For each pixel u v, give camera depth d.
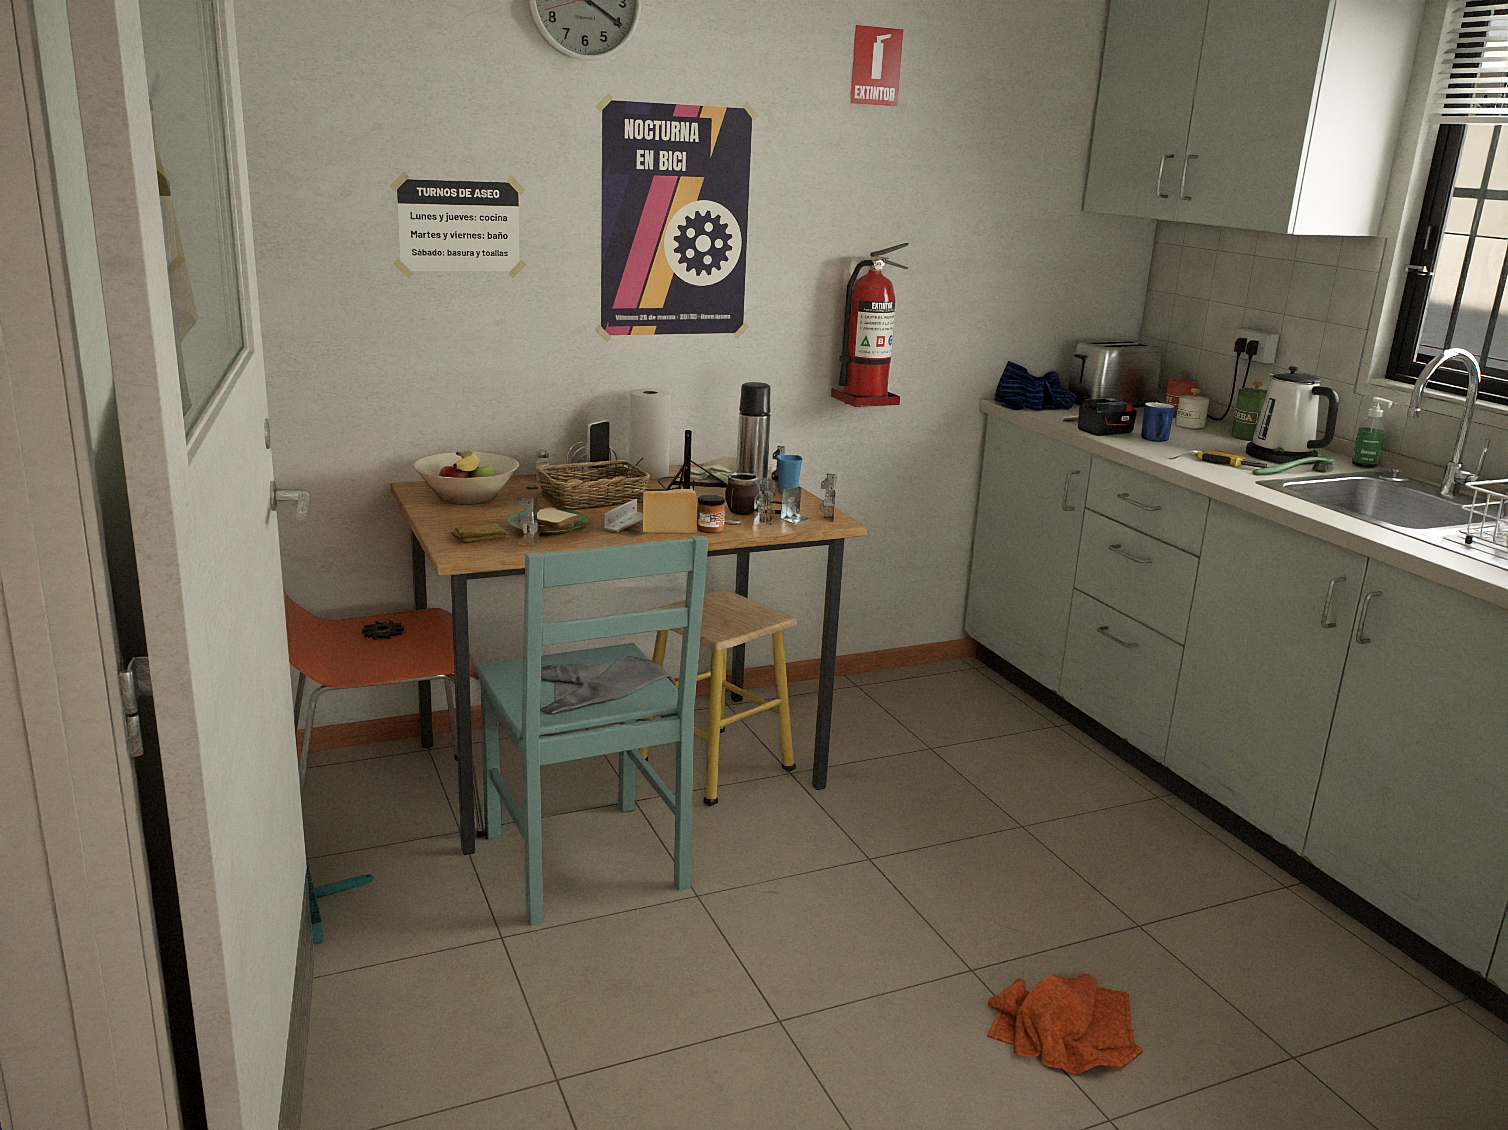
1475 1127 2.239
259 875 1.731
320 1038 2.314
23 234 1.097
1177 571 3.183
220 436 1.563
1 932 1.285
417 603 3.262
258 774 1.773
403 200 3.011
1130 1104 2.252
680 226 3.316
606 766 3.358
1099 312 3.976
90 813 1.283
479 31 2.960
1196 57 3.322
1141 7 3.493
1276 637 2.901
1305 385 3.189
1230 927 2.789
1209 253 3.759
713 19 3.177
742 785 3.295
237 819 1.549
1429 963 2.670
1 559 1.164
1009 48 3.546
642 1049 2.327
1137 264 3.977
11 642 1.200
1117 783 3.405
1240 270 3.653
